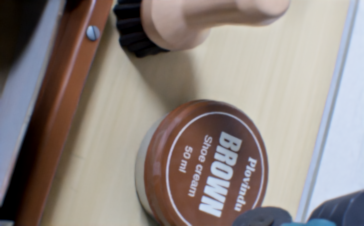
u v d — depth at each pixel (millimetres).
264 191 403
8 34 301
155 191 366
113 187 381
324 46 469
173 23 353
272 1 310
